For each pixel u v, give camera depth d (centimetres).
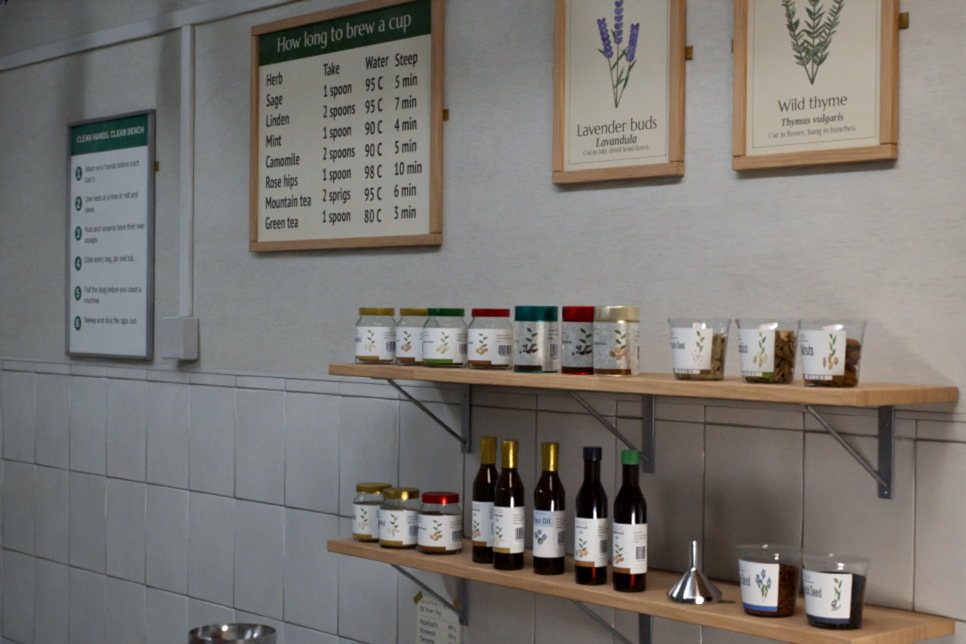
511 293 308.6
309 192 356.7
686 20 275.6
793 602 237.1
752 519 265.0
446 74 323.0
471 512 317.3
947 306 237.7
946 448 237.9
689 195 275.1
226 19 383.4
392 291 336.0
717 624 238.9
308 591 358.4
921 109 241.0
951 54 237.2
